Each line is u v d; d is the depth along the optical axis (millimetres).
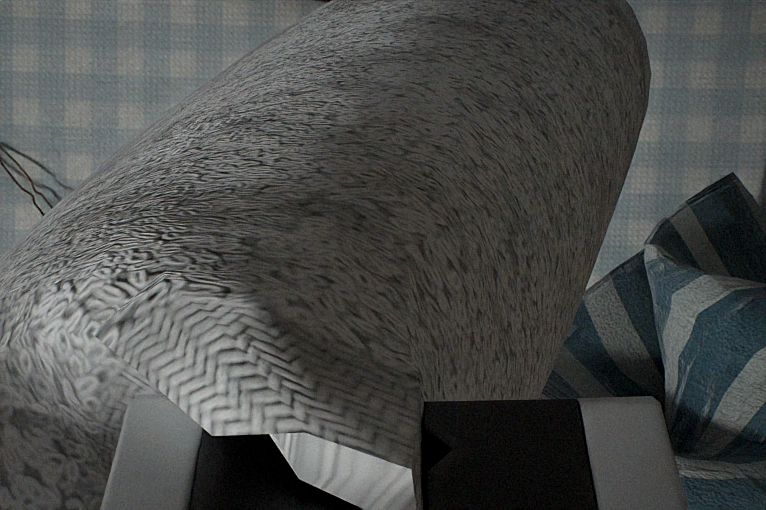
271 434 92
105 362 105
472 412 98
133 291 105
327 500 90
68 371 108
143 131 255
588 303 441
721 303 411
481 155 154
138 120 500
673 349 416
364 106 158
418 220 126
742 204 478
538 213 161
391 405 92
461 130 156
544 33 215
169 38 496
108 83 498
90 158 502
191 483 92
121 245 115
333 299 102
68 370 108
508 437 95
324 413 90
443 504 90
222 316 95
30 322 111
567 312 178
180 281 100
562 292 169
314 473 90
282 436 91
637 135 251
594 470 92
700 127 501
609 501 90
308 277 105
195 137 162
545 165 173
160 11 495
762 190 503
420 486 91
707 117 501
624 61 241
